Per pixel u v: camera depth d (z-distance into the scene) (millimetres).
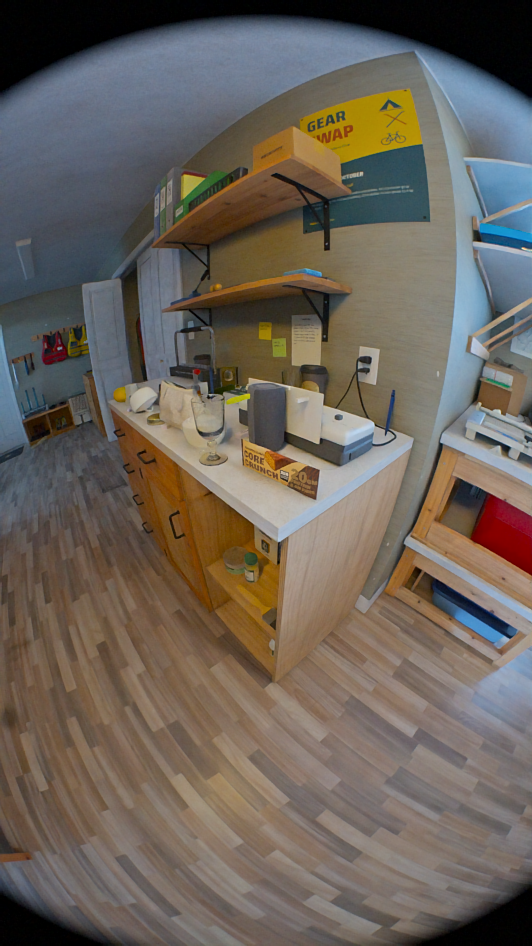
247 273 911
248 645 974
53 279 2163
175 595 1291
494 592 748
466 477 770
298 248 692
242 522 981
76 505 1939
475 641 887
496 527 811
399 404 718
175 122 348
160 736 701
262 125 378
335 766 609
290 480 468
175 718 775
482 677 773
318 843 343
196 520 823
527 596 649
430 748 585
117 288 2158
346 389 842
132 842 288
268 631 737
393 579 1203
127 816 383
